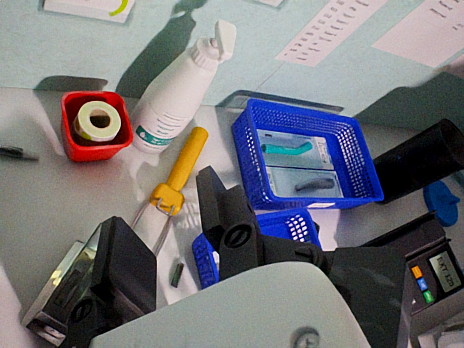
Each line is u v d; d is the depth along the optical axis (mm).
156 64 530
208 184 143
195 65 434
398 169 739
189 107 481
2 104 478
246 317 76
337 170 782
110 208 502
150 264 166
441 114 982
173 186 538
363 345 68
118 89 561
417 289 662
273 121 704
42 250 436
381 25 562
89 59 485
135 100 593
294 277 79
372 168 735
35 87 506
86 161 503
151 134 522
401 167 733
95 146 463
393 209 837
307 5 488
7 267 408
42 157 480
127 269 146
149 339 83
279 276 81
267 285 80
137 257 158
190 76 441
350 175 775
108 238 148
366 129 911
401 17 553
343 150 825
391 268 94
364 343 70
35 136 486
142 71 536
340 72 667
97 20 427
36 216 447
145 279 155
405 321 88
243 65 582
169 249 523
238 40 524
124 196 519
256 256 108
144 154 563
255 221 146
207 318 80
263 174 578
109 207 502
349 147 842
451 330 628
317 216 700
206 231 123
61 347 124
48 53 454
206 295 86
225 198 146
